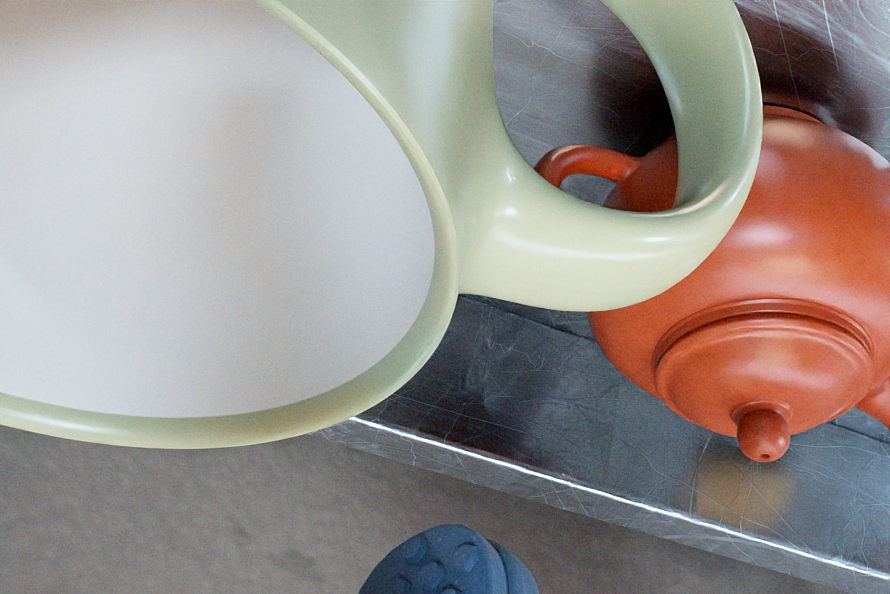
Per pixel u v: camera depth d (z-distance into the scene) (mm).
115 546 297
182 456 317
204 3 213
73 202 182
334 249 170
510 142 145
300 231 177
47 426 163
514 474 320
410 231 153
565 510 363
